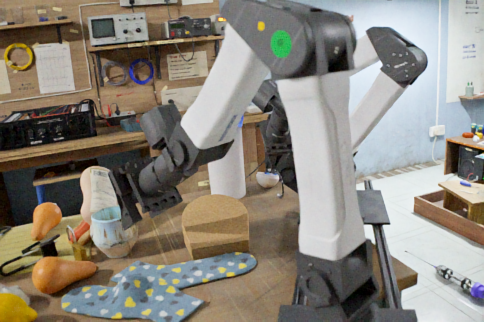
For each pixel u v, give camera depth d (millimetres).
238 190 1168
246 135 2358
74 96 2622
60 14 2470
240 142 2356
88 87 2641
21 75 2473
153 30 2702
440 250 2321
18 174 2623
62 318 640
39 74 2510
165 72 2800
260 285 702
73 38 2533
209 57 2885
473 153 3244
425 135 3816
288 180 2933
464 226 2430
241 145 2362
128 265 799
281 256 793
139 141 2163
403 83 757
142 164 721
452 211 2724
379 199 957
